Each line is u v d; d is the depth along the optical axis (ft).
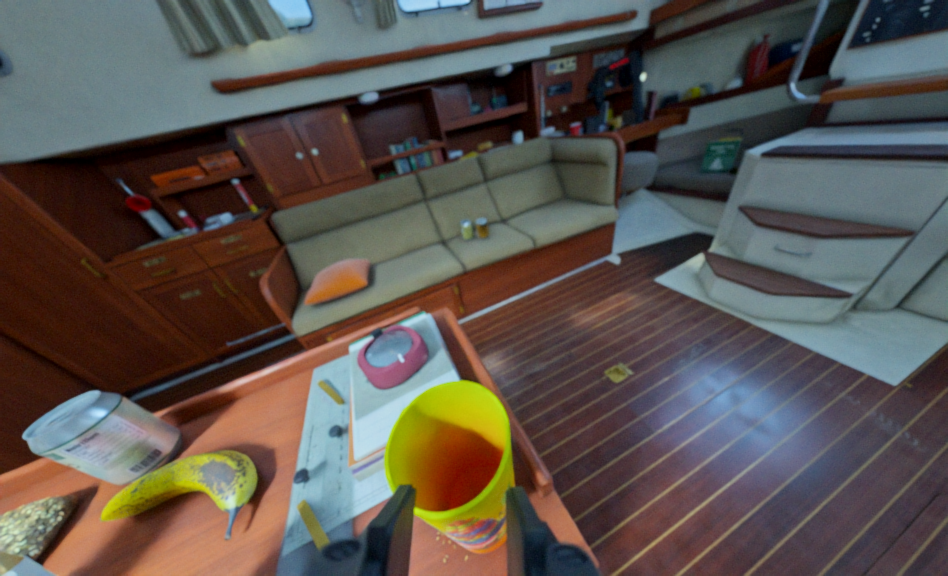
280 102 4.412
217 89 3.937
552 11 5.234
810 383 3.027
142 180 5.074
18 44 3.167
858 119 4.213
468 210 5.557
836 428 2.638
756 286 3.697
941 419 2.531
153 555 0.821
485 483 0.788
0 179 3.461
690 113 7.019
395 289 4.286
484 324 5.047
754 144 7.109
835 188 3.456
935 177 2.823
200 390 5.149
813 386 2.995
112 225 4.609
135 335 4.847
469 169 5.564
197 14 3.477
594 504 2.535
